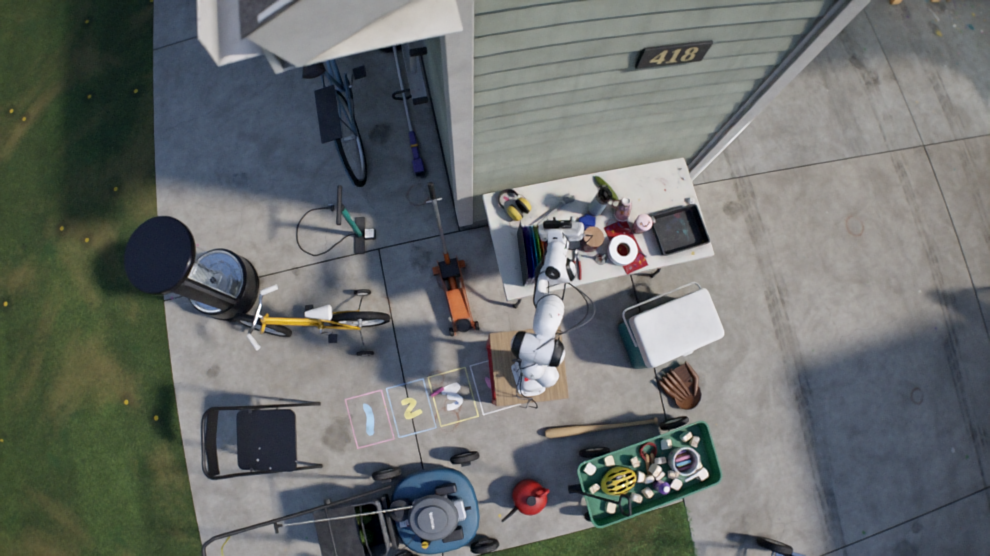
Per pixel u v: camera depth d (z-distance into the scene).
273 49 1.028
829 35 1.904
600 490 3.151
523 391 2.763
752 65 2.128
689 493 3.051
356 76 3.616
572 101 2.197
